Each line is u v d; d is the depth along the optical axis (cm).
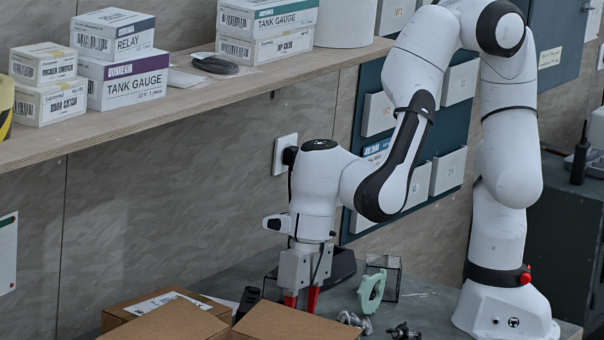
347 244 410.6
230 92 300.0
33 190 297.6
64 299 313.8
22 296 302.4
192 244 348.3
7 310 299.6
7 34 281.2
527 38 325.2
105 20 281.6
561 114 516.0
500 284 337.8
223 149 349.8
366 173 307.7
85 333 321.4
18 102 267.4
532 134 329.4
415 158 308.9
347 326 293.3
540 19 455.4
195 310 294.5
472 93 447.3
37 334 309.2
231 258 363.6
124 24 280.3
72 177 306.7
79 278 316.4
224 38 321.3
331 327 293.2
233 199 358.2
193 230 347.3
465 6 318.3
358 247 416.3
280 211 377.4
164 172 332.6
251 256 371.0
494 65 325.7
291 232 310.9
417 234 445.0
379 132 405.1
